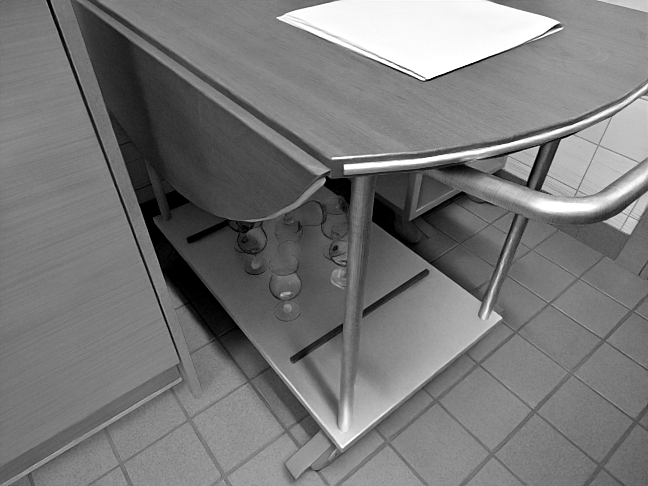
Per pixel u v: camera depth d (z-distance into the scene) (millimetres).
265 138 391
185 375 978
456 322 993
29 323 657
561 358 1105
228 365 1088
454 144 363
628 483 898
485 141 369
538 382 1058
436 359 925
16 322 644
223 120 443
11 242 579
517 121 391
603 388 1047
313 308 1020
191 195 638
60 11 481
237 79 452
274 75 459
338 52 504
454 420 991
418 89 436
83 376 777
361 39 519
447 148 361
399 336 965
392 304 1029
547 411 1006
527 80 452
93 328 735
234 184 492
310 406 850
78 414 818
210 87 461
